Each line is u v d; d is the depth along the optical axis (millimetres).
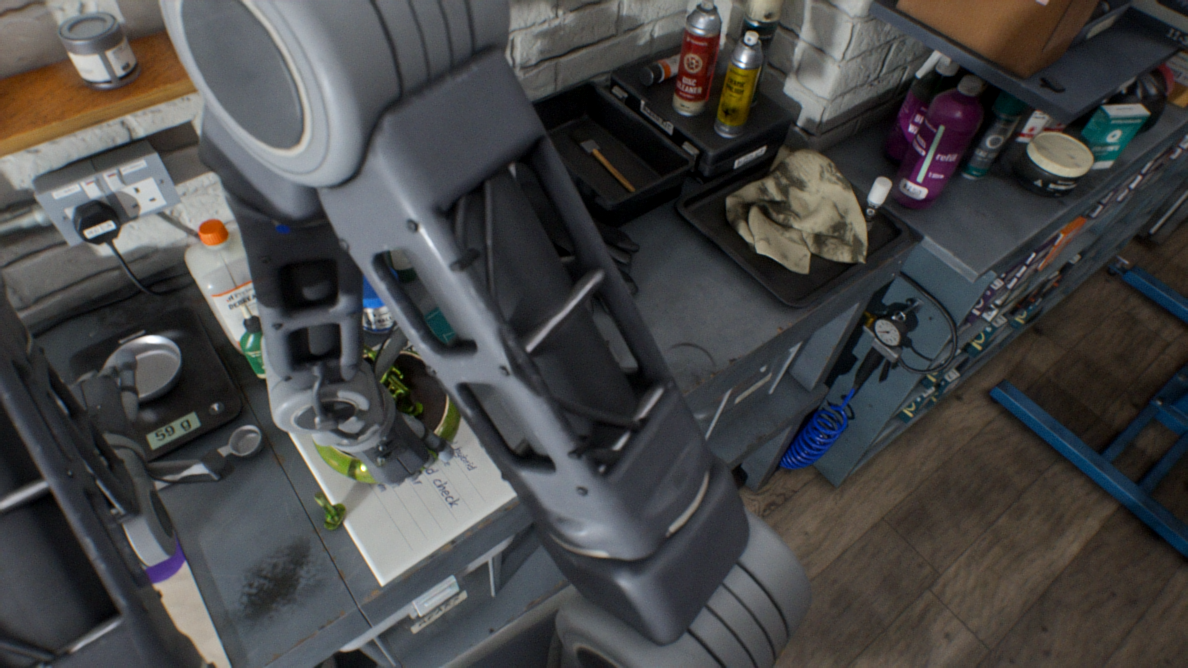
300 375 472
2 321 343
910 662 1667
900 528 1873
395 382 832
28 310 973
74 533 317
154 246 1030
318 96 230
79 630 298
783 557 401
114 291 1027
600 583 350
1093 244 2039
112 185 887
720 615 376
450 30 254
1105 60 1013
